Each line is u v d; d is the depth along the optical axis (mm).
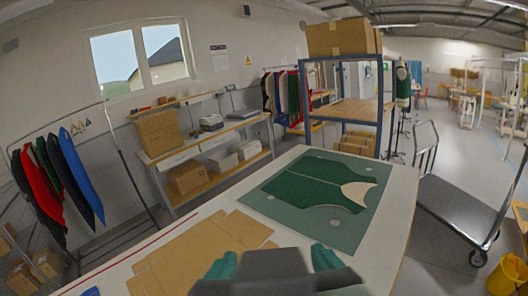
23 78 902
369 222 641
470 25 2418
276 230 721
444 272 884
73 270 1369
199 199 2551
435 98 6386
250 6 2759
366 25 892
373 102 1560
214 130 2231
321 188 899
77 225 1612
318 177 991
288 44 3663
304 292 59
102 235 1867
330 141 3644
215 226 787
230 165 2528
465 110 2937
